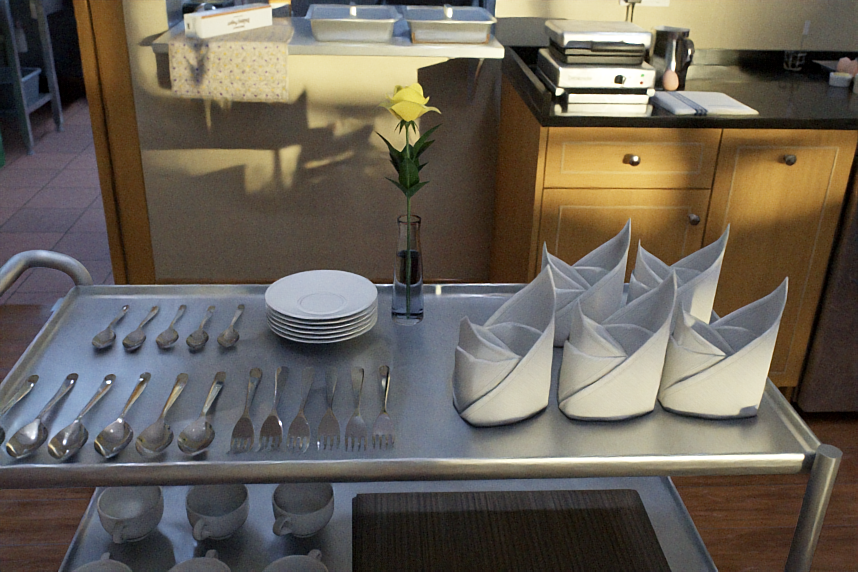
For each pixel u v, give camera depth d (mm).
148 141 2713
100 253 3466
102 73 2613
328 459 867
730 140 2131
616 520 1298
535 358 939
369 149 2770
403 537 1251
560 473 889
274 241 2887
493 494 1346
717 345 1022
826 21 2686
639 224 2214
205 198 2806
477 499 1334
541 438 940
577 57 2196
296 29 2631
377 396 1009
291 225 2866
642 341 1010
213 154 2744
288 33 2531
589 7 2621
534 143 2165
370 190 2830
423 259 2950
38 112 5507
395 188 2833
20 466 844
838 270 2269
